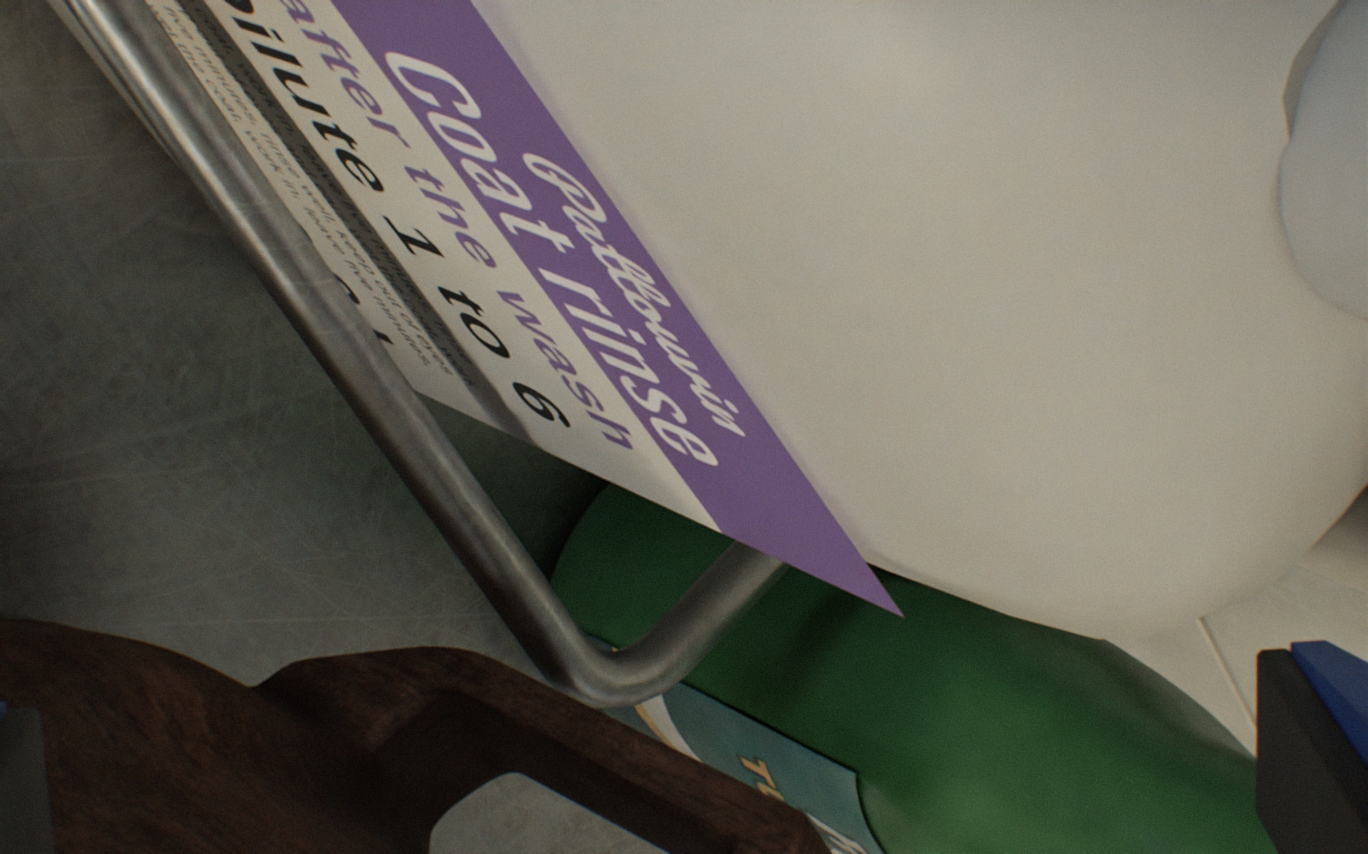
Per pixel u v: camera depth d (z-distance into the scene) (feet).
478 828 2.170
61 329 1.886
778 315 1.367
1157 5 1.208
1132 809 1.828
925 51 1.210
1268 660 0.597
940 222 1.260
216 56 1.619
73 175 1.864
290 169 1.684
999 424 1.341
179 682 1.699
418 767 1.777
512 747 1.759
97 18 1.505
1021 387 1.319
